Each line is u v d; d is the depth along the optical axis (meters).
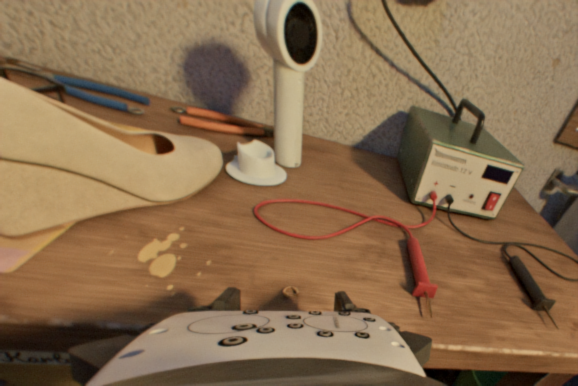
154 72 0.477
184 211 0.304
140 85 0.486
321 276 0.293
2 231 0.216
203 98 0.509
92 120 0.265
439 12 0.468
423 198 0.456
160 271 0.241
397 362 0.095
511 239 0.486
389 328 0.131
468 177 0.440
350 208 0.407
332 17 0.457
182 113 0.473
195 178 0.318
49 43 0.438
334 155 0.528
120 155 0.249
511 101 0.573
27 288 0.201
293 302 0.259
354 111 0.552
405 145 0.533
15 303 0.192
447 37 0.491
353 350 0.096
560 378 0.428
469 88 0.548
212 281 0.250
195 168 0.316
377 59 0.501
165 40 0.452
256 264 0.279
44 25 0.425
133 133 0.299
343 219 0.381
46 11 0.415
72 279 0.215
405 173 0.510
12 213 0.212
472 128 0.533
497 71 0.535
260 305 0.247
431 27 0.480
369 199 0.443
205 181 0.334
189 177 0.311
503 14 0.479
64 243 0.235
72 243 0.238
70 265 0.223
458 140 0.432
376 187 0.481
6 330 0.190
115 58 0.459
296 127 0.409
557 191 0.731
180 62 0.472
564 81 0.560
